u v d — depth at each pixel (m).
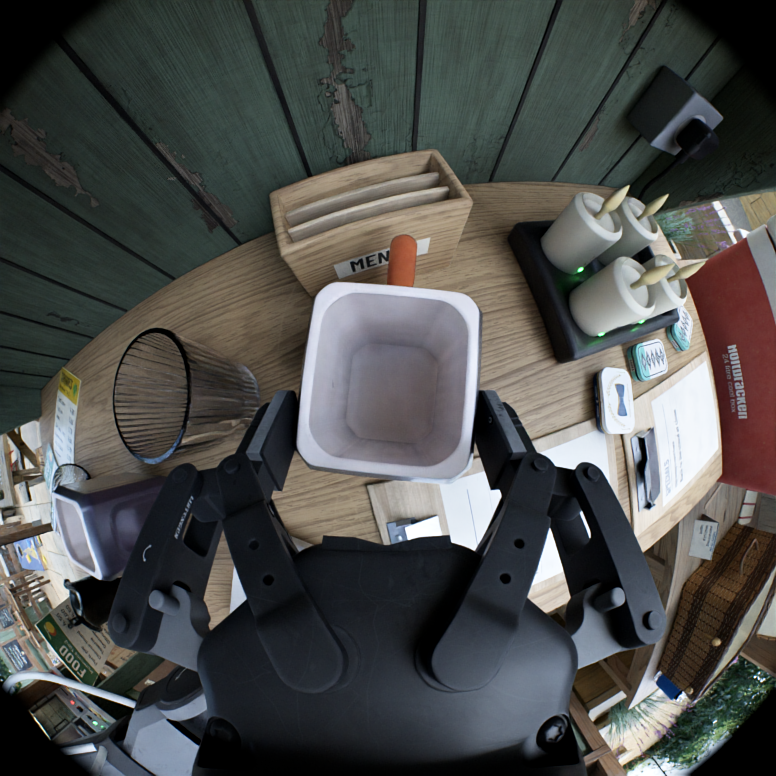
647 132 0.099
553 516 0.073
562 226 0.154
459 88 0.112
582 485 0.063
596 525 0.053
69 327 0.178
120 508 0.130
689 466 0.189
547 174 0.217
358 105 0.120
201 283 0.225
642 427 0.197
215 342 0.218
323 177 0.139
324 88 0.100
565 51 0.062
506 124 0.148
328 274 0.173
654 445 0.191
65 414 0.217
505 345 0.212
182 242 0.186
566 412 0.206
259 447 0.078
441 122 0.146
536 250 0.188
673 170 0.138
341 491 0.205
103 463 0.212
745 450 0.168
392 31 0.064
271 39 0.053
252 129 0.113
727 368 0.200
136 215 0.128
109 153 0.066
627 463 0.197
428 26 0.061
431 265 0.207
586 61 0.064
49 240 0.080
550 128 0.147
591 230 0.132
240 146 0.123
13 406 0.156
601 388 0.192
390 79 0.102
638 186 0.206
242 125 0.107
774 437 0.110
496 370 0.210
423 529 0.190
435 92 0.116
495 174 0.217
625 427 0.181
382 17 0.053
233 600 0.183
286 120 0.117
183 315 0.222
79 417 0.218
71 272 0.124
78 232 0.099
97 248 0.127
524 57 0.077
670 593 0.277
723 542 0.262
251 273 0.223
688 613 0.222
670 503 0.187
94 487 0.122
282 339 0.217
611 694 0.350
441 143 0.170
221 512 0.070
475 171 0.211
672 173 0.142
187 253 0.203
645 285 0.129
